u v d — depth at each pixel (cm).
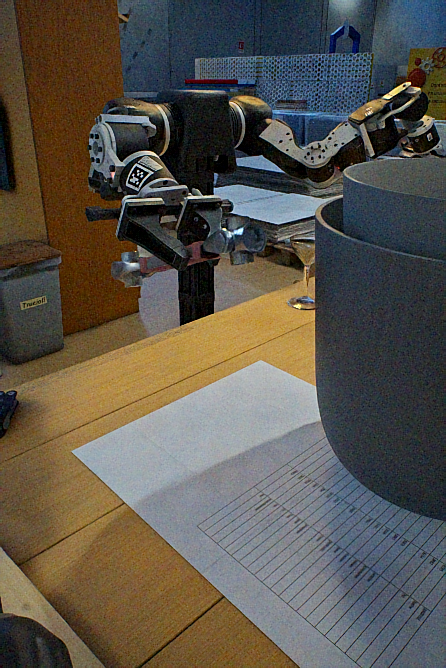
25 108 239.0
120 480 52.0
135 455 55.4
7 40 232.7
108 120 60.1
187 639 37.3
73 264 274.7
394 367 39.2
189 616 38.9
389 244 38.7
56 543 45.1
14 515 47.8
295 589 40.9
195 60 1207.6
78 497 49.9
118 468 53.6
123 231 53.2
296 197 482.8
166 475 52.6
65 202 260.8
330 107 975.2
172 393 66.6
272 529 46.4
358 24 1733.2
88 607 39.5
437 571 42.5
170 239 52.1
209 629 38.0
